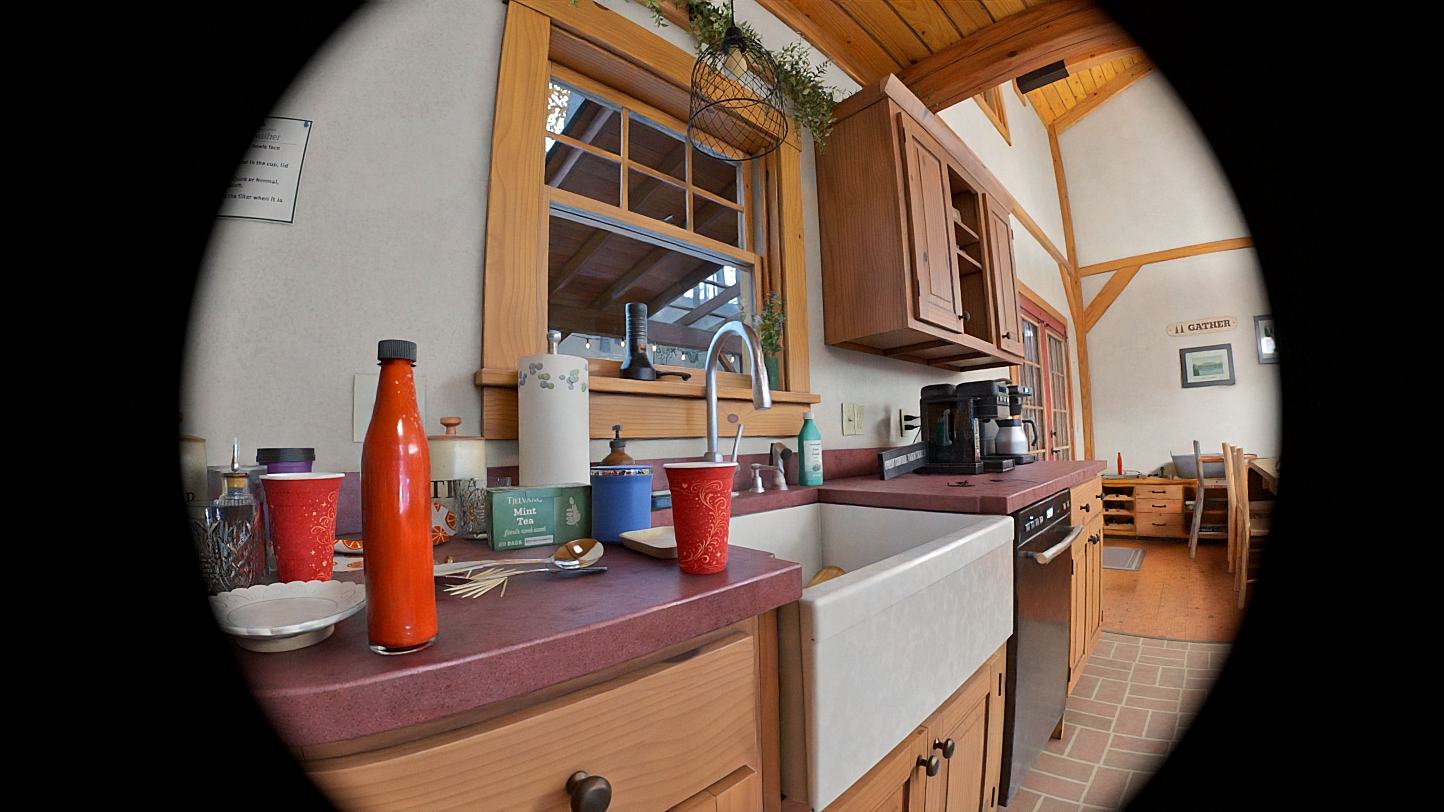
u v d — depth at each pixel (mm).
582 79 1173
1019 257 3419
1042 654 1212
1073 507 1531
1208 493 3874
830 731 513
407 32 796
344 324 739
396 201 798
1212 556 3237
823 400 1622
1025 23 1565
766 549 1159
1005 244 2109
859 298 1540
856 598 552
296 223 687
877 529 1175
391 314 791
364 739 269
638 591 427
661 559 547
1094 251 4663
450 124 863
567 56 1107
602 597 412
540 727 333
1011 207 2250
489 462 895
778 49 1585
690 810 420
